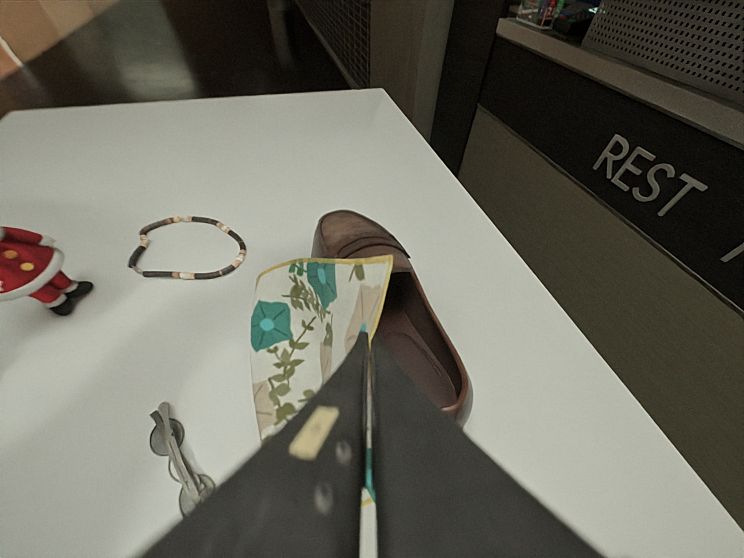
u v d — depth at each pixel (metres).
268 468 0.057
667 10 0.569
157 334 0.298
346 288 0.199
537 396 0.274
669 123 0.581
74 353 0.281
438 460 0.060
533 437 0.252
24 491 0.213
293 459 0.060
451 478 0.056
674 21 0.563
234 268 0.352
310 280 0.262
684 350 0.638
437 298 0.342
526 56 0.873
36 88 2.628
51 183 0.451
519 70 0.908
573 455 0.244
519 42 0.872
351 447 0.064
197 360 0.282
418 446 0.064
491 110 1.068
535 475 0.234
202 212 0.422
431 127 1.511
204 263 0.361
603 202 0.740
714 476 0.632
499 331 0.317
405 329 0.277
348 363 0.106
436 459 0.060
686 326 0.625
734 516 0.612
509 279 0.366
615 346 0.793
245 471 0.057
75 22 4.193
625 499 0.226
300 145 0.561
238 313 0.318
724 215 0.532
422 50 1.226
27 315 0.305
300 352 0.289
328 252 0.291
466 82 1.160
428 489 0.053
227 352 0.289
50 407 0.250
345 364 0.105
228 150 0.537
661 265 0.647
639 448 0.249
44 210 0.411
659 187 0.620
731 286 0.543
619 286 0.748
